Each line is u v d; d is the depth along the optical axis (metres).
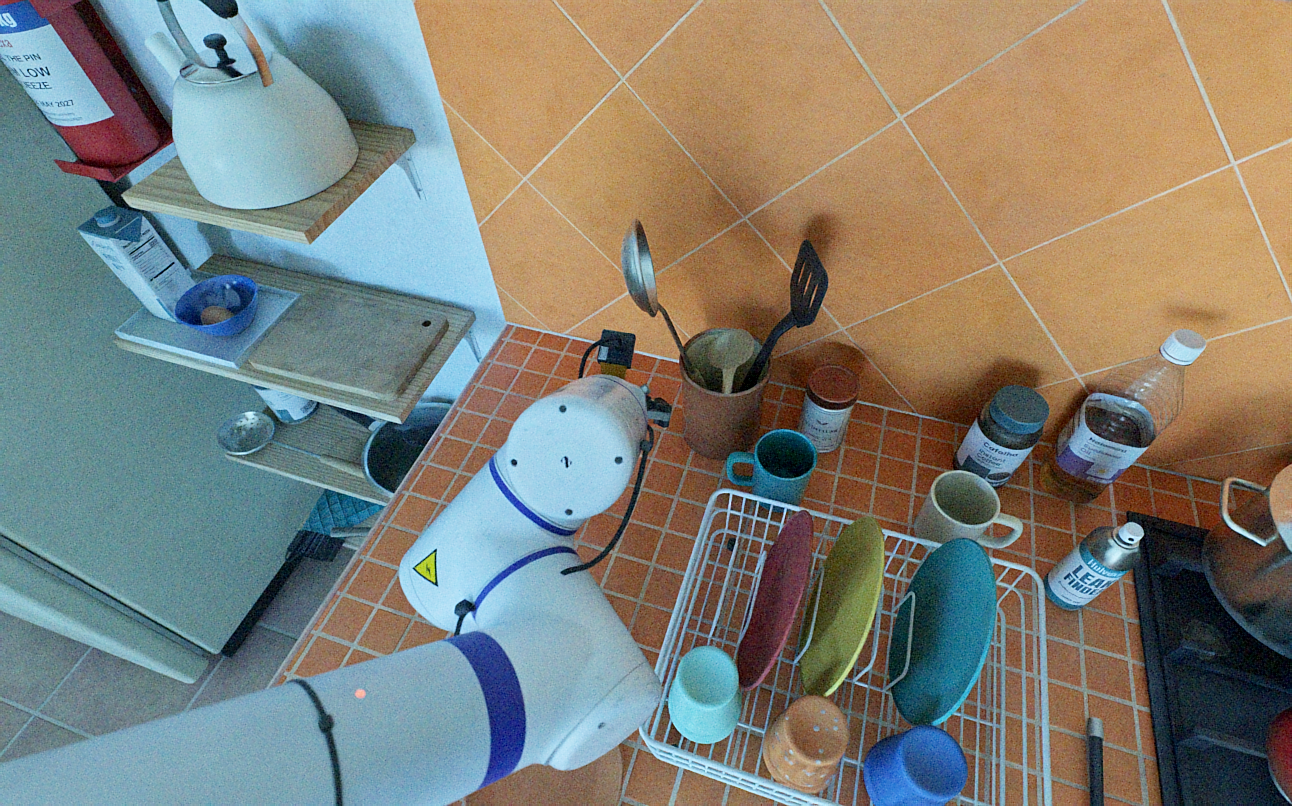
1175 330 0.766
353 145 0.836
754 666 0.699
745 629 0.727
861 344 0.931
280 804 0.318
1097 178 0.664
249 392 1.531
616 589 0.841
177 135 0.746
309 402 1.445
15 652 1.731
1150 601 0.812
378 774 0.352
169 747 0.308
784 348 0.984
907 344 0.905
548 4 0.699
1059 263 0.746
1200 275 0.708
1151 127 0.615
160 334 1.135
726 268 0.901
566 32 0.716
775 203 0.799
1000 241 0.748
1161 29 0.557
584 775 0.703
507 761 0.418
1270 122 0.584
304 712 0.348
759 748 0.725
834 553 0.785
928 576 0.756
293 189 0.778
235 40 0.873
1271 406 0.804
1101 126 0.627
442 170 0.935
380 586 0.848
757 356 0.870
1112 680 0.764
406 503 0.923
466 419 1.014
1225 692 0.746
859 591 0.683
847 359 0.961
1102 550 0.720
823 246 0.825
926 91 0.651
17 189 1.017
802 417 0.944
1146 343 0.791
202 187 0.773
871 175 0.735
